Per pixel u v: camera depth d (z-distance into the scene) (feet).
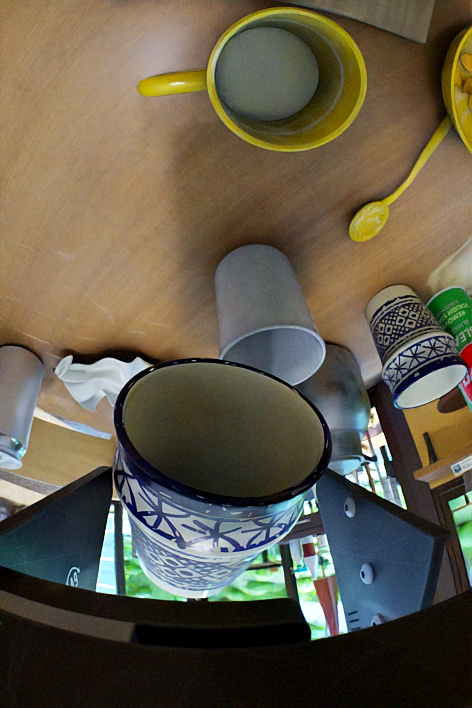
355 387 1.076
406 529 0.173
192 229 0.745
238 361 0.788
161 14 0.334
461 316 0.939
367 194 0.715
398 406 0.905
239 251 0.772
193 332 1.042
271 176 0.660
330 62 0.371
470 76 0.404
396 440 5.804
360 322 1.117
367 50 0.419
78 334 0.965
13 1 0.196
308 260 0.870
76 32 0.317
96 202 0.636
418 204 0.742
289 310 0.637
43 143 0.487
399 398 0.934
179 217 0.713
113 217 0.678
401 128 0.568
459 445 4.824
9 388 0.834
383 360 0.928
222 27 0.376
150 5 0.312
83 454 1.722
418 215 0.772
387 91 0.495
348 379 1.082
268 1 0.335
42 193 0.579
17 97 0.382
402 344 0.846
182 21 0.354
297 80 0.449
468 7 0.272
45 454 1.534
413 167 0.620
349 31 0.386
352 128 0.573
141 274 0.827
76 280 0.799
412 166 0.650
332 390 1.034
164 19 0.344
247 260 0.740
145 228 0.720
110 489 0.332
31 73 0.353
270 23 0.318
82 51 0.355
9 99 0.377
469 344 0.885
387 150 0.616
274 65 0.422
